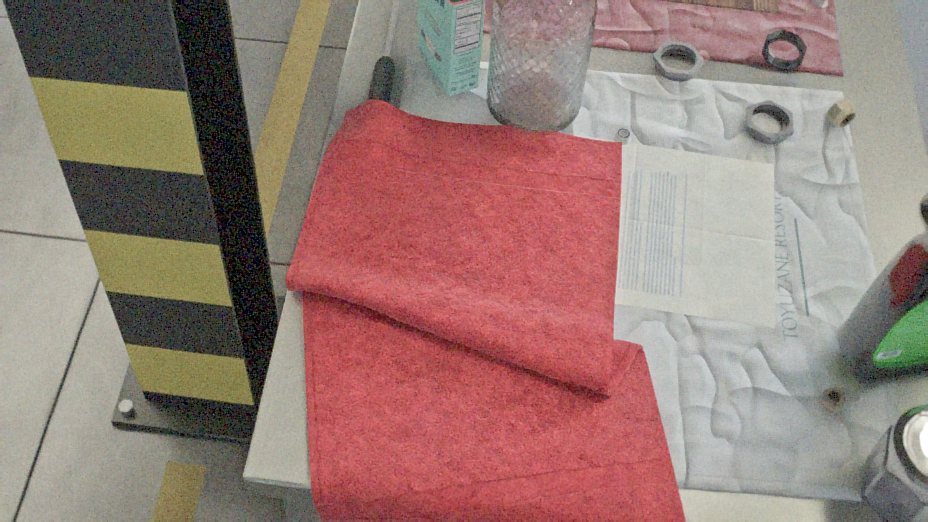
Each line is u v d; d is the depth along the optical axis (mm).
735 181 1191
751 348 1065
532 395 1026
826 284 1111
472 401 1021
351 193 1167
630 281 1110
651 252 1132
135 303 1727
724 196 1178
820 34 1334
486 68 1287
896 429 918
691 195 1179
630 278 1112
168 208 1527
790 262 1128
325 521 992
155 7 1242
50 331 2074
